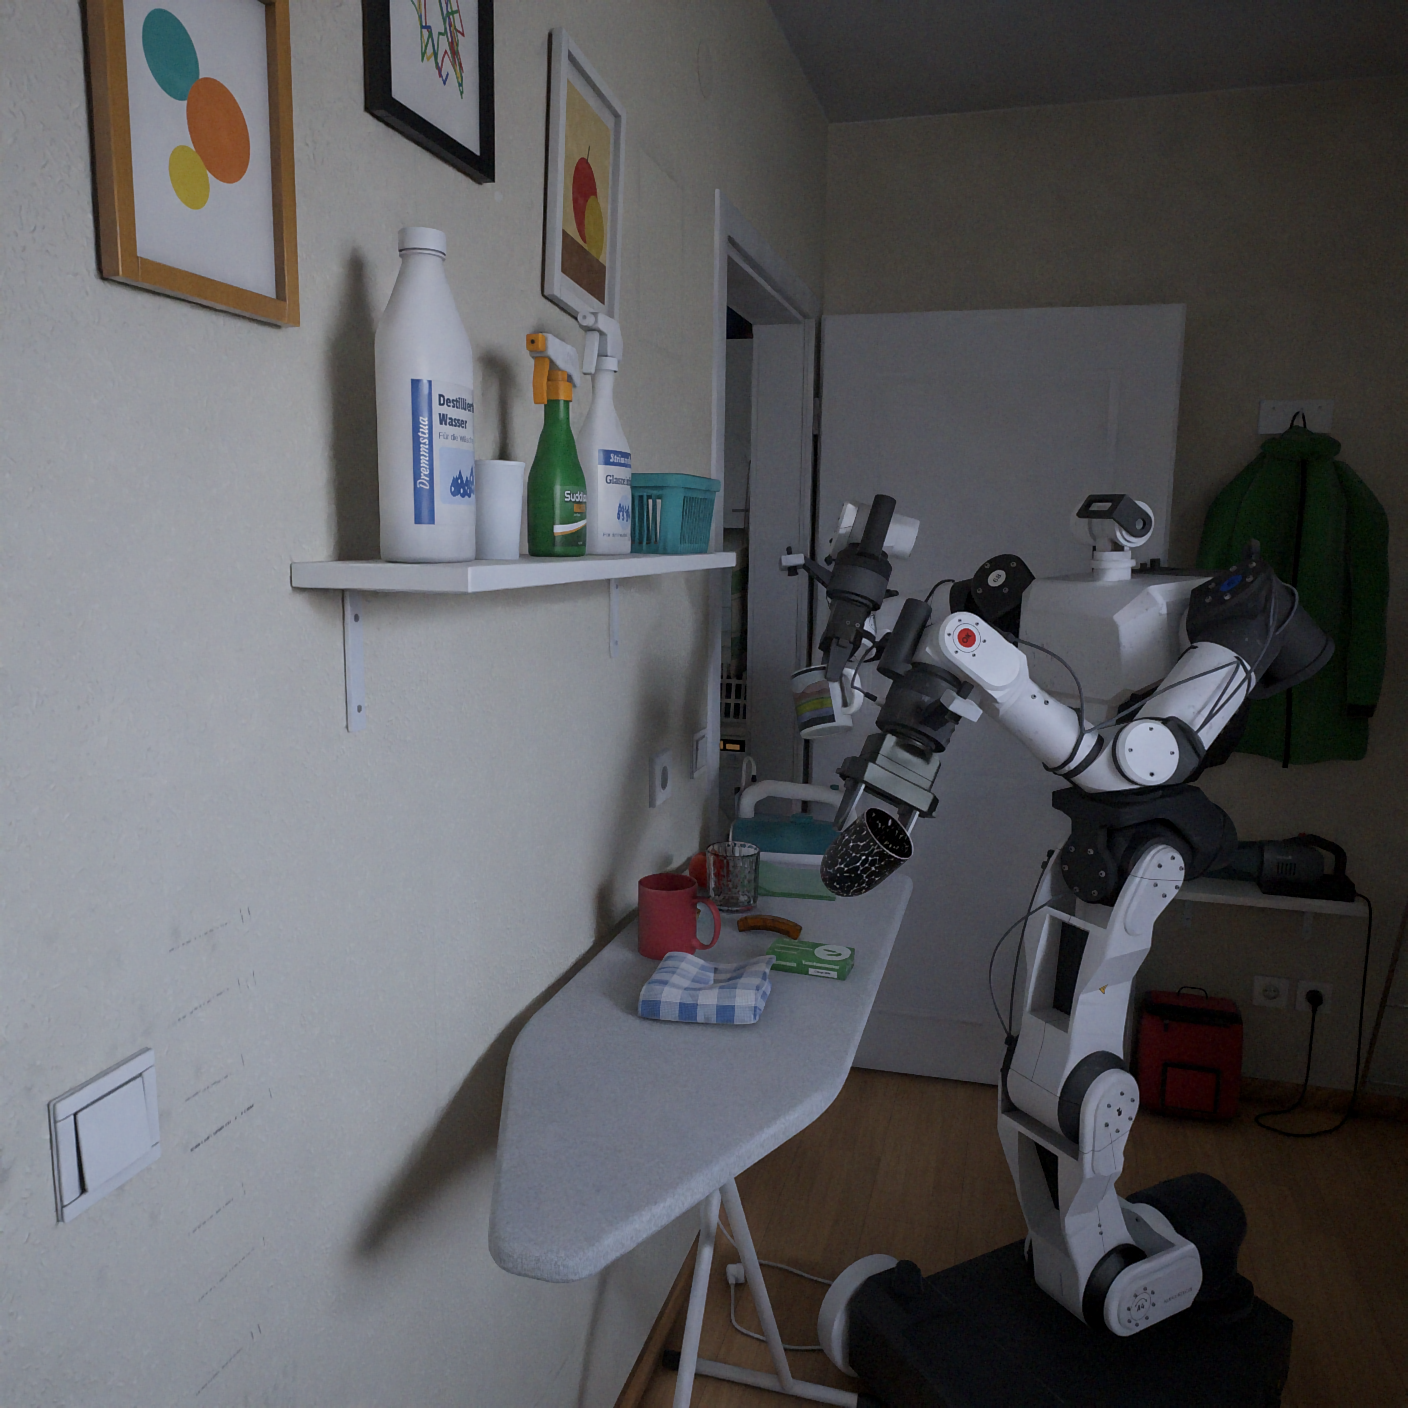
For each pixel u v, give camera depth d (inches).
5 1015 26.33
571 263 53.96
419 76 40.30
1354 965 111.33
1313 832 110.66
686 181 71.32
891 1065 119.76
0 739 25.79
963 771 113.43
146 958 30.52
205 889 32.59
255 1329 35.93
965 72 100.80
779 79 93.26
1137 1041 114.62
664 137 66.89
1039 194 109.45
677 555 53.39
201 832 32.30
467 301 45.35
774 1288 85.66
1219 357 107.08
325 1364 39.84
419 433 35.07
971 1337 70.01
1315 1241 92.34
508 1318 54.73
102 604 28.40
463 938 48.06
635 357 64.24
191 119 29.82
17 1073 26.74
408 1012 44.00
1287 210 103.80
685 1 69.19
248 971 34.63
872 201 113.86
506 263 48.41
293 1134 37.29
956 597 72.50
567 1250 35.40
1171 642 58.96
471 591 33.89
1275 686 56.76
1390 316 102.71
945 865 115.25
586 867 61.33
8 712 25.95
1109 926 63.48
